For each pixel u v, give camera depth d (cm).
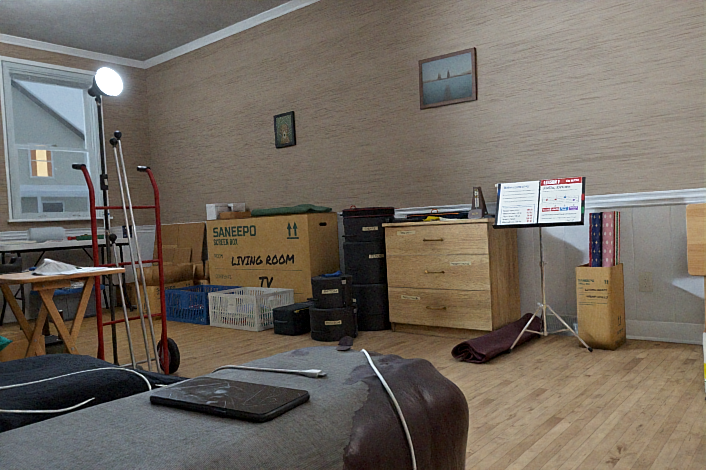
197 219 613.1
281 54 518.1
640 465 173.5
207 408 52.2
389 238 394.2
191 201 618.2
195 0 487.1
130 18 520.0
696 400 227.8
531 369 285.2
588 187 353.5
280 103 522.5
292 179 518.0
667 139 324.5
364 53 458.2
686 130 318.3
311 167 502.2
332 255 474.3
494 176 392.8
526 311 382.3
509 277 369.4
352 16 463.8
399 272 390.4
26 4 476.4
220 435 46.7
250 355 349.4
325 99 487.4
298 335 403.8
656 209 329.0
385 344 359.8
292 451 46.6
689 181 318.8
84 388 82.4
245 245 502.4
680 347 312.7
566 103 359.2
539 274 375.2
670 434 195.6
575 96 355.5
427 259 375.5
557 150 364.4
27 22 516.3
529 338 342.2
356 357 70.8
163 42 591.2
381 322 405.4
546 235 370.8
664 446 186.2
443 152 417.2
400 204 444.0
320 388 58.4
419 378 64.1
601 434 198.8
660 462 174.8
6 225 545.0
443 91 412.9
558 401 235.4
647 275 333.5
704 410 216.4
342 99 475.4
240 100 557.7
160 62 639.6
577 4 351.7
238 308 439.8
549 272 370.9
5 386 82.8
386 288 405.5
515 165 382.8
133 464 41.8
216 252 529.5
